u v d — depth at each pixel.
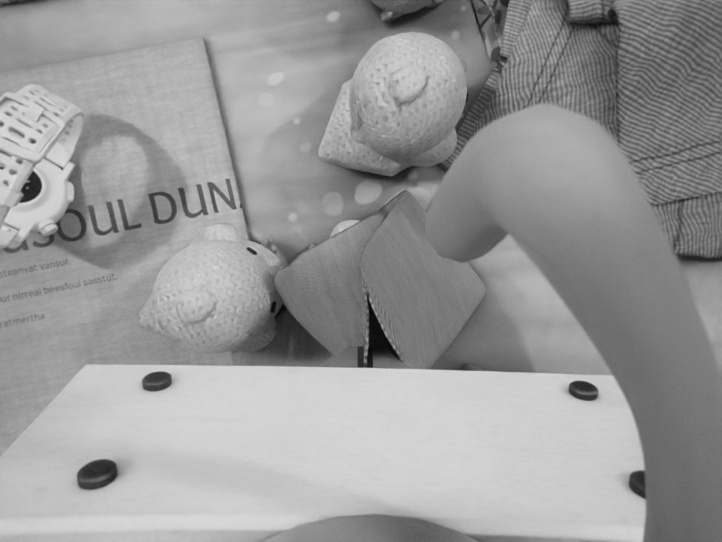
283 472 0.107
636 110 0.282
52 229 0.284
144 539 0.097
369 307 0.217
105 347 0.306
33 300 0.304
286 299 0.249
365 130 0.250
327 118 0.304
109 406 0.126
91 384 0.134
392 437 0.118
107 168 0.300
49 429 0.119
